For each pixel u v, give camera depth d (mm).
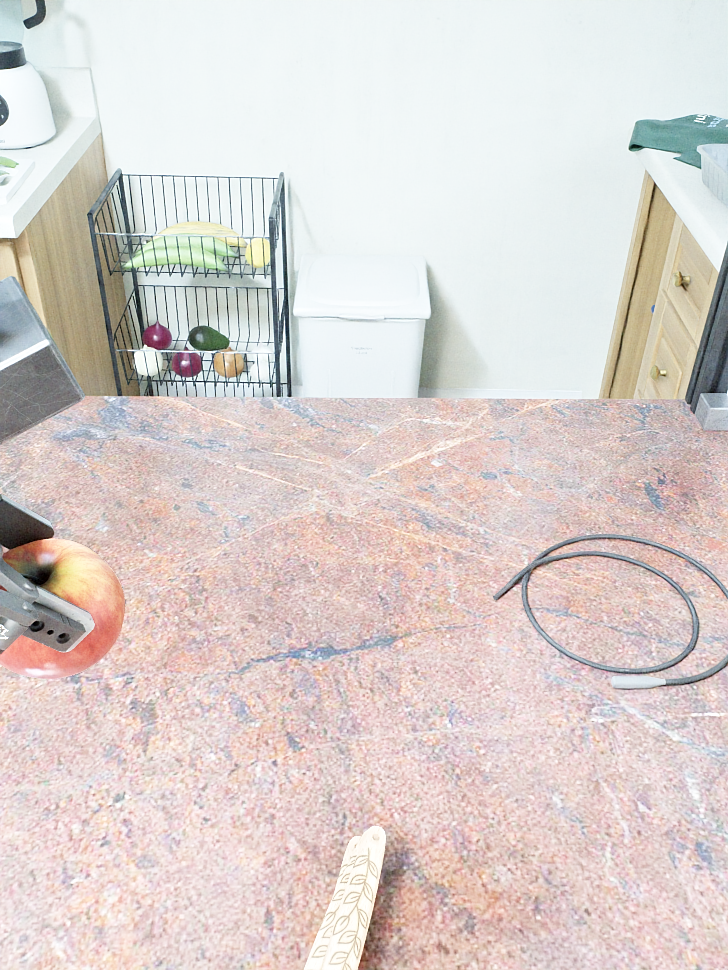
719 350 1206
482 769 803
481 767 805
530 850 743
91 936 681
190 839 745
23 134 1877
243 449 1180
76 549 464
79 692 862
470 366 2507
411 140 2141
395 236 2284
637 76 2052
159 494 1103
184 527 1055
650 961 674
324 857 735
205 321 2432
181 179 2202
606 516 1086
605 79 2056
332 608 956
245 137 2141
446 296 2381
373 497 1106
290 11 1978
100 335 2165
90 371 2092
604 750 822
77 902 701
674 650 919
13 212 1626
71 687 867
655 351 2019
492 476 1144
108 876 718
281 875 722
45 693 860
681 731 840
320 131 2131
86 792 777
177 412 1246
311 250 2308
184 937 682
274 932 686
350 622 941
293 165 2179
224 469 1145
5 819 756
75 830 749
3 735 822
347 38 2010
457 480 1136
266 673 885
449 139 2139
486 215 2249
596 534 1050
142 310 2414
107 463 1150
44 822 754
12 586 398
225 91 2079
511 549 1036
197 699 858
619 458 1181
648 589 988
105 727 831
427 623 942
